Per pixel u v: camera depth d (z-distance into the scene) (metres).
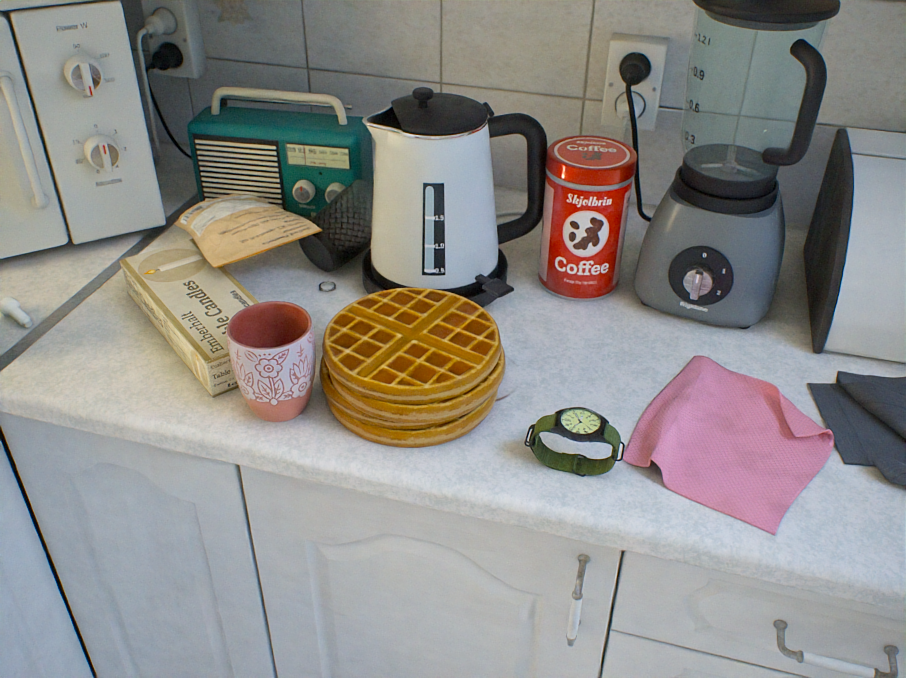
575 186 0.959
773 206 0.957
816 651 0.810
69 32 0.979
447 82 1.226
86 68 0.977
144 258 1.019
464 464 0.810
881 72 1.063
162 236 1.161
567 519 0.763
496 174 1.285
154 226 1.149
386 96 1.264
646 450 0.817
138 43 1.202
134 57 1.346
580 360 0.945
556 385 0.908
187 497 0.948
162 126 1.403
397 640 0.989
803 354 0.958
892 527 0.752
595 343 0.971
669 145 1.188
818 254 1.026
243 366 0.804
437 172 0.931
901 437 0.844
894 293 0.915
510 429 0.851
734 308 0.973
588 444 0.834
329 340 0.842
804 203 1.181
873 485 0.793
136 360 0.935
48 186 1.055
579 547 0.820
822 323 0.939
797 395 0.899
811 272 1.052
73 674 1.197
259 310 0.852
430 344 0.847
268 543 0.954
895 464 0.792
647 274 1.003
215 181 1.176
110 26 0.997
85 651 1.421
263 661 1.096
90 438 0.938
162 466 0.930
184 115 1.379
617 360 0.945
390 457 0.816
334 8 1.212
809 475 0.800
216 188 1.184
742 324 0.986
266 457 0.828
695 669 0.872
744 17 0.816
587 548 0.818
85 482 0.990
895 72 1.059
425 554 0.891
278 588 0.997
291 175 1.154
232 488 0.918
